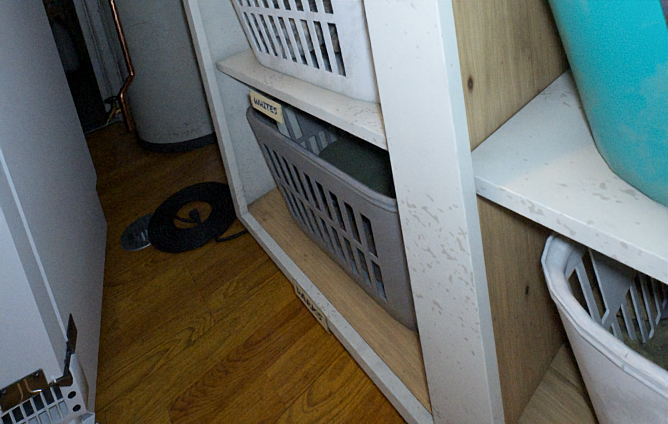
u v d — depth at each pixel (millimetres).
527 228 399
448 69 266
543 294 426
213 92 755
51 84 799
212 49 772
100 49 1702
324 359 605
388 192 672
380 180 697
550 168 293
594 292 509
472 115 335
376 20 309
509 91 369
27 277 460
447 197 294
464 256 295
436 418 384
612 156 263
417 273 349
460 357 329
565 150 309
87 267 745
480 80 340
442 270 320
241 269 808
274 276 774
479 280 298
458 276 306
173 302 764
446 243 308
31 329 464
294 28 575
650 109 221
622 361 248
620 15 215
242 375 607
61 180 692
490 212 357
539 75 404
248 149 825
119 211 1092
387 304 523
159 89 1319
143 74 1322
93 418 557
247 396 577
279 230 736
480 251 297
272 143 651
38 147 619
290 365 607
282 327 669
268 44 616
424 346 370
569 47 267
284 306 706
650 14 202
